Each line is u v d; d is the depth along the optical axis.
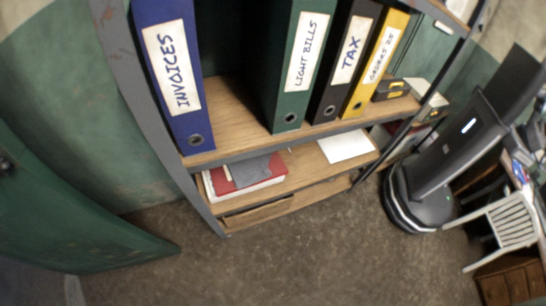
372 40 0.314
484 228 1.163
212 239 1.025
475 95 0.567
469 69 1.097
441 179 0.791
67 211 0.271
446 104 0.840
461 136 0.663
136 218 1.010
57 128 0.392
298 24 0.235
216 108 0.476
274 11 0.257
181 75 0.234
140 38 0.165
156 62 0.201
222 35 0.474
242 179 0.679
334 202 1.245
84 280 0.673
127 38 0.145
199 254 0.963
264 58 0.357
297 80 0.328
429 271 0.965
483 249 1.029
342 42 0.285
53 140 0.408
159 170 0.836
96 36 0.291
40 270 0.541
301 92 0.357
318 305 0.859
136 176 0.793
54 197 0.223
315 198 1.141
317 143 0.917
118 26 0.128
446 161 0.757
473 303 0.736
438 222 0.936
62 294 0.537
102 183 0.713
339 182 1.222
